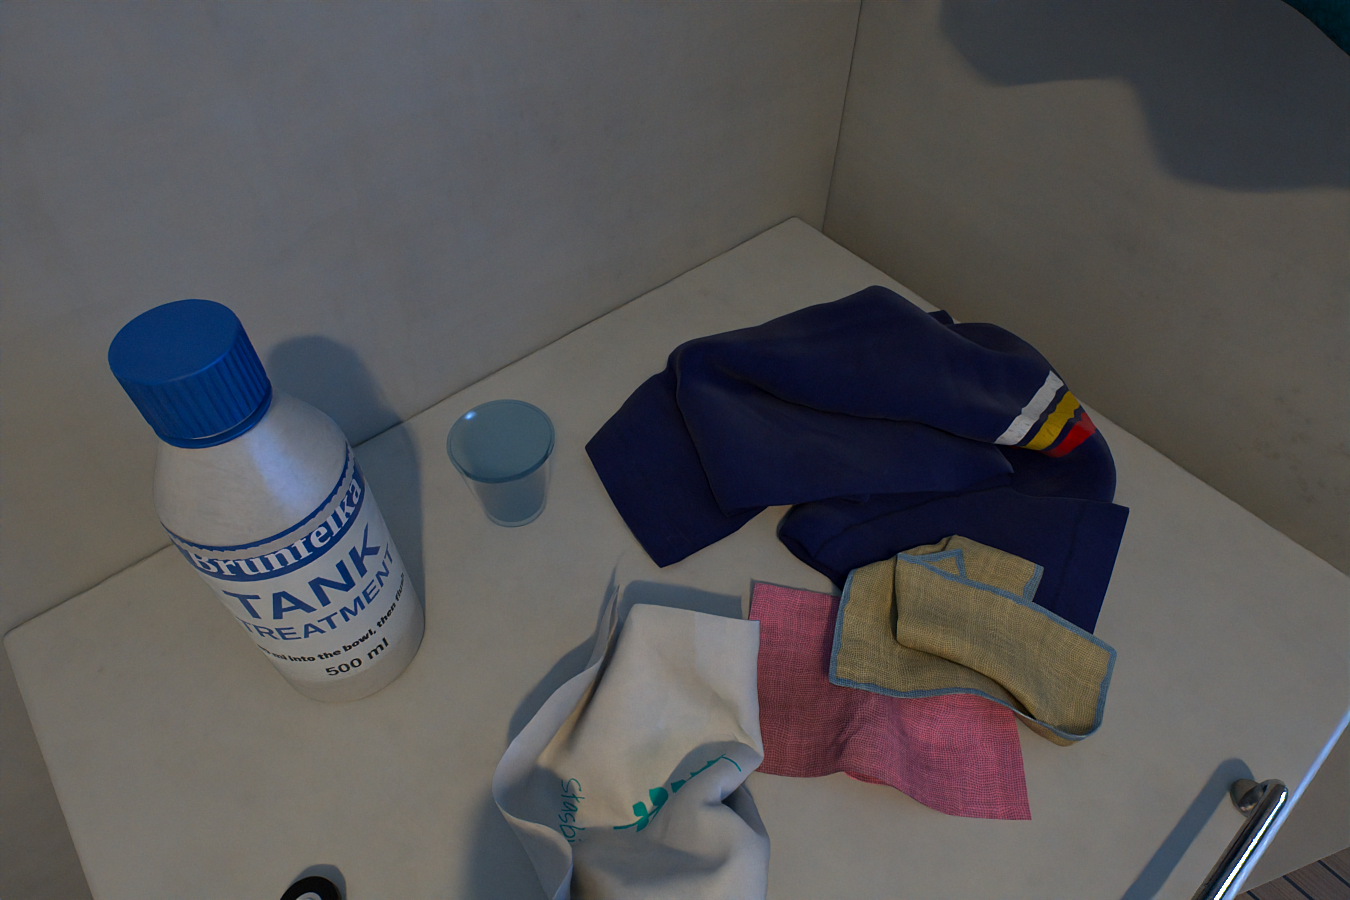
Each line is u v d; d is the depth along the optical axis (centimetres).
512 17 40.0
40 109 29.9
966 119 54.5
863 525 45.3
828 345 49.9
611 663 36.3
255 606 31.9
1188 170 45.3
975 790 37.2
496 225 47.1
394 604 37.1
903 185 61.3
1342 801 57.7
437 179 42.7
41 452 37.5
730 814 30.9
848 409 47.7
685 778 36.1
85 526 41.2
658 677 36.4
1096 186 49.8
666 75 48.6
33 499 38.6
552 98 44.4
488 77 41.1
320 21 34.4
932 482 45.3
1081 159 49.7
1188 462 54.2
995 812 36.5
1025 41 48.8
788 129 59.1
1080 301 54.6
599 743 35.6
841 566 43.7
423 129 40.5
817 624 42.2
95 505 40.9
